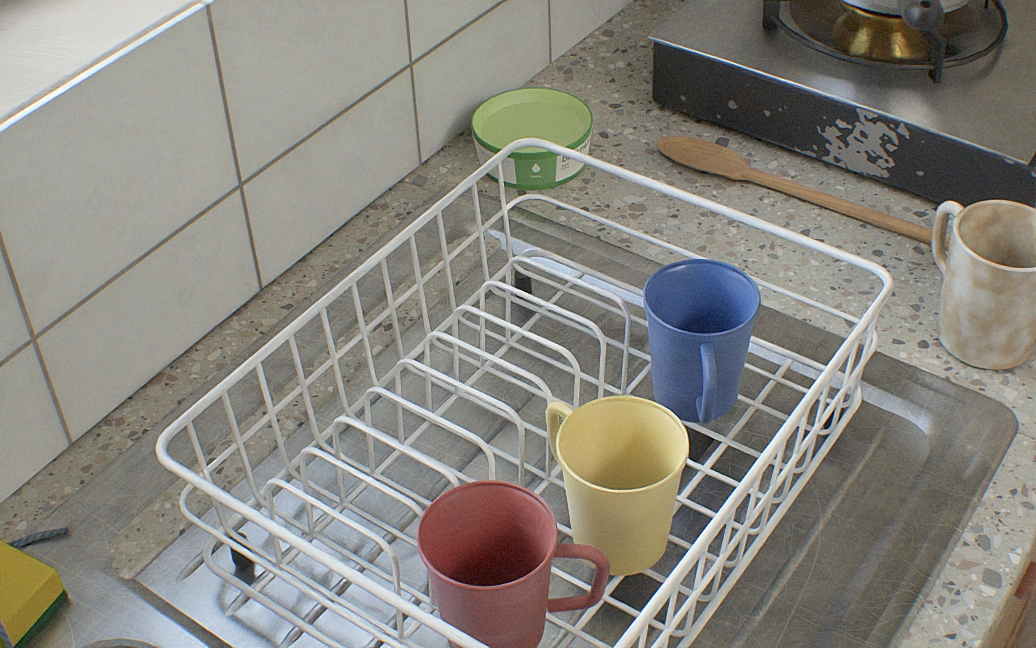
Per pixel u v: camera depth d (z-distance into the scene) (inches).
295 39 37.85
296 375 37.85
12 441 33.96
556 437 31.94
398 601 26.01
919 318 38.75
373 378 35.79
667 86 46.49
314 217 41.64
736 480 34.50
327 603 28.32
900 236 41.73
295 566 32.84
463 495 28.89
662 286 34.36
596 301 38.53
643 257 41.11
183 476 28.78
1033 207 40.34
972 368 37.05
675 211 43.07
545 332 39.12
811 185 43.93
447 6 43.44
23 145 30.90
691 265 34.47
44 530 33.46
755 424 35.99
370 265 34.11
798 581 31.92
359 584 26.46
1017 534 32.42
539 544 29.06
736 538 29.27
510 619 27.81
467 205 43.54
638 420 30.93
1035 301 35.20
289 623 31.51
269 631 31.34
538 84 49.27
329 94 40.06
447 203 36.08
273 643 31.07
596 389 37.25
